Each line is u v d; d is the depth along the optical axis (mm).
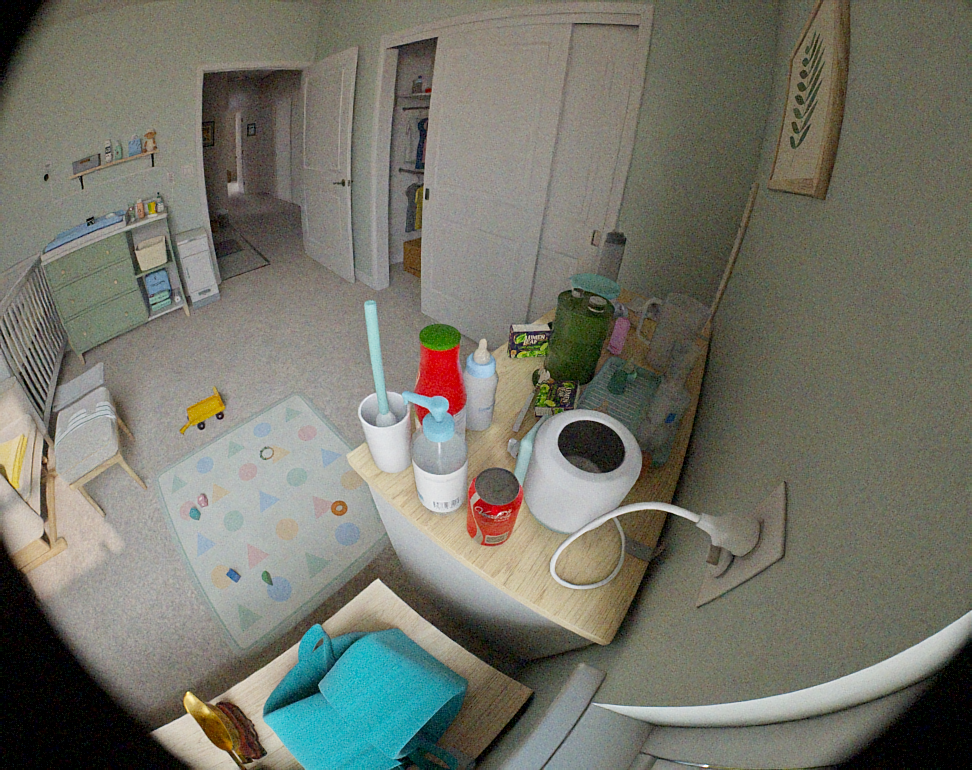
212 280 2126
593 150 1471
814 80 305
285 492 1082
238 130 5486
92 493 535
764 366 357
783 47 633
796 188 364
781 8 636
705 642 132
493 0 1340
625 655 221
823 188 273
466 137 1783
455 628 779
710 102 1052
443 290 2329
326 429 1442
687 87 1078
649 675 152
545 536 387
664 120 1190
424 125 2419
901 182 116
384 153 2294
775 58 804
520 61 1436
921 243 94
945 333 66
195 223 2072
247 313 2160
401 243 3332
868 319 146
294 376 1715
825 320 219
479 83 1607
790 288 350
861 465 102
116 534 489
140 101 1162
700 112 1093
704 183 1197
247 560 758
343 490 1180
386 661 275
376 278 2730
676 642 164
